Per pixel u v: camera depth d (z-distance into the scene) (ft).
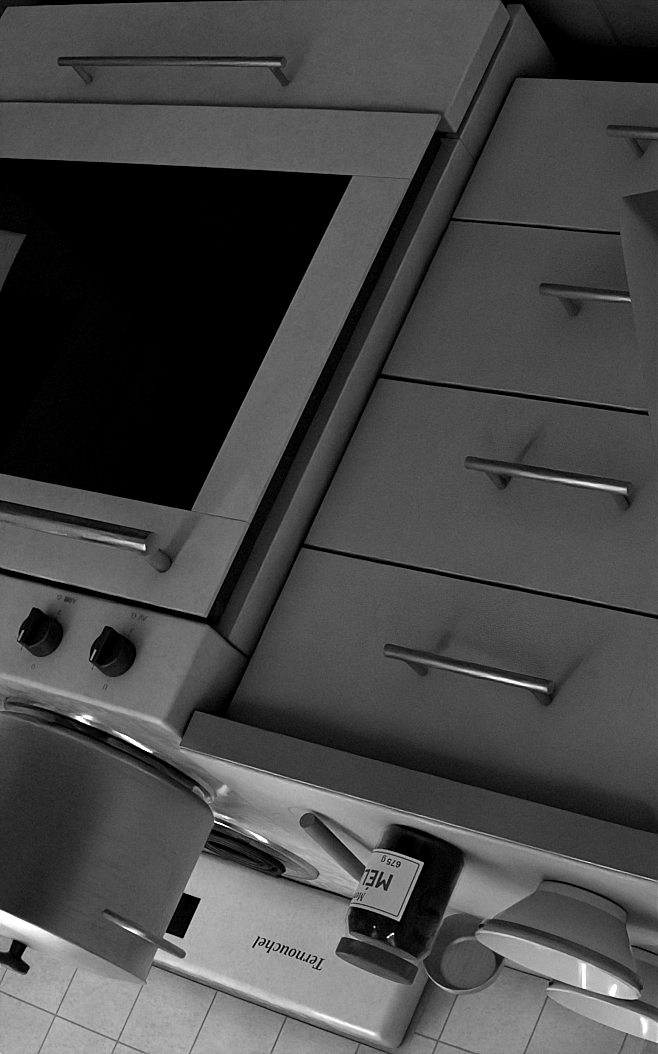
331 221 6.401
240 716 5.889
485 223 6.426
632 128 6.134
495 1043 7.009
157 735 5.921
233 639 5.941
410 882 5.315
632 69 6.806
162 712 5.739
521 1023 7.002
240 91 7.013
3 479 6.523
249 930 7.525
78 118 7.334
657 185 6.160
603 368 5.901
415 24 6.755
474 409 6.055
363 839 5.879
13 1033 8.020
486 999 7.116
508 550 5.734
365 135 6.534
